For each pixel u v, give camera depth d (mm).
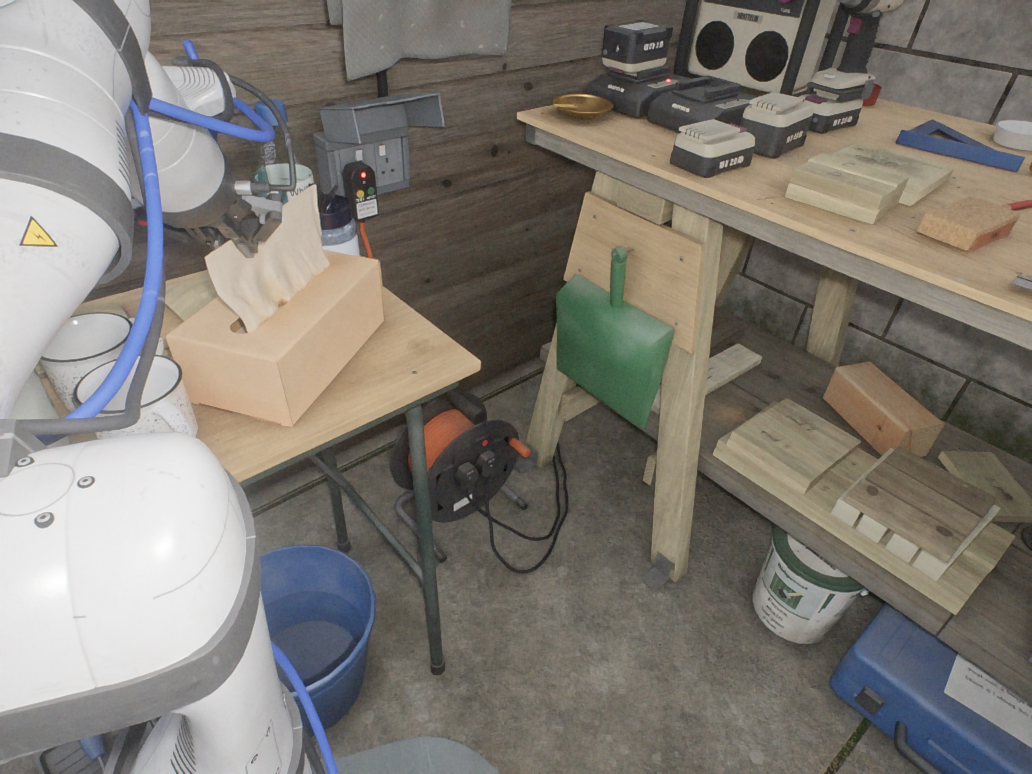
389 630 1307
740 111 1109
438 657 1209
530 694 1220
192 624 193
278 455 679
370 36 865
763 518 1582
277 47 1096
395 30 891
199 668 197
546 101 1538
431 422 1418
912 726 1140
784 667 1288
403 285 1531
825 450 1201
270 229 596
